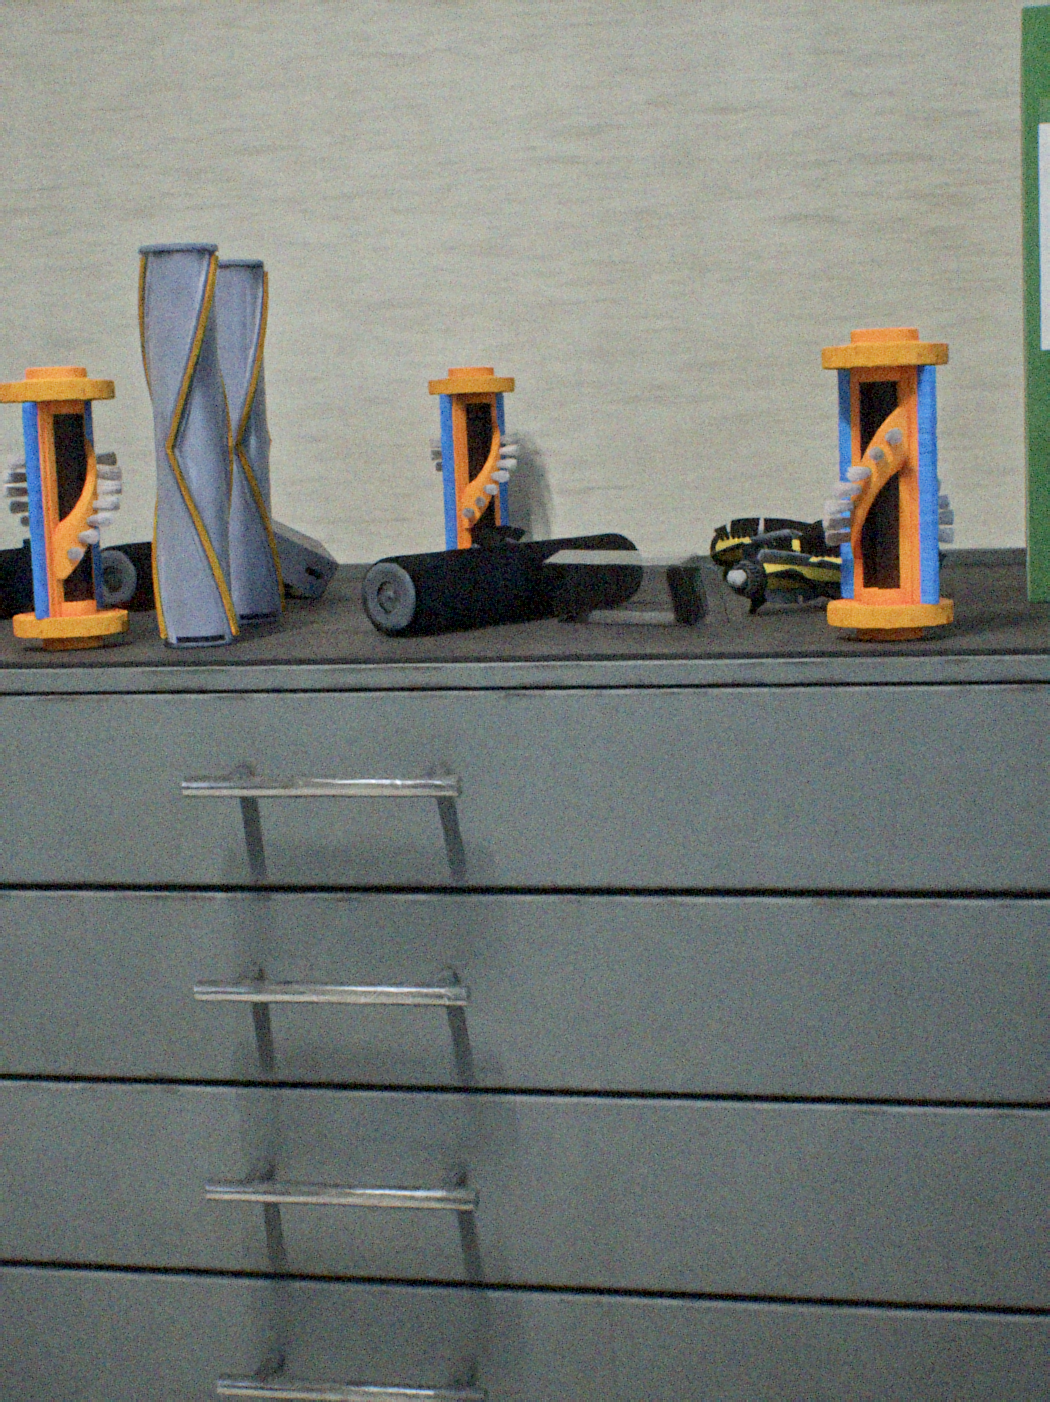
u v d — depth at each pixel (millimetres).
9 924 1275
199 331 1281
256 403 1434
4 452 1913
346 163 1817
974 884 1154
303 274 1837
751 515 1783
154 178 1854
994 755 1144
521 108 1781
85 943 1267
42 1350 1306
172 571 1304
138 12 1838
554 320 1797
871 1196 1187
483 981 1218
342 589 1721
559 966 1208
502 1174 1230
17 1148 1292
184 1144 1269
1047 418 1370
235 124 1833
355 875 1227
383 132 1807
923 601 1192
